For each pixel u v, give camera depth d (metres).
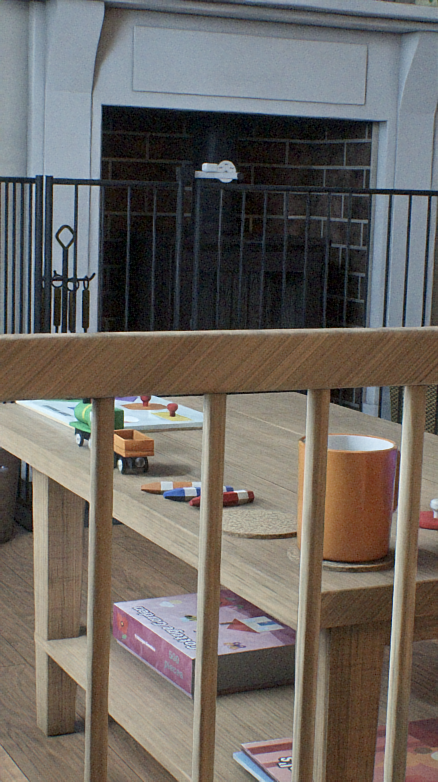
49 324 2.994
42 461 1.636
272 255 3.677
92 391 0.761
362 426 1.855
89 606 0.790
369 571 1.151
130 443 1.484
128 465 1.495
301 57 3.662
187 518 1.314
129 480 1.473
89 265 3.499
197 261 3.123
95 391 0.761
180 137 3.969
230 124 3.778
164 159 3.958
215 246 3.626
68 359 0.752
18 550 2.875
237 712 1.658
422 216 3.899
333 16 3.575
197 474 1.514
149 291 3.696
